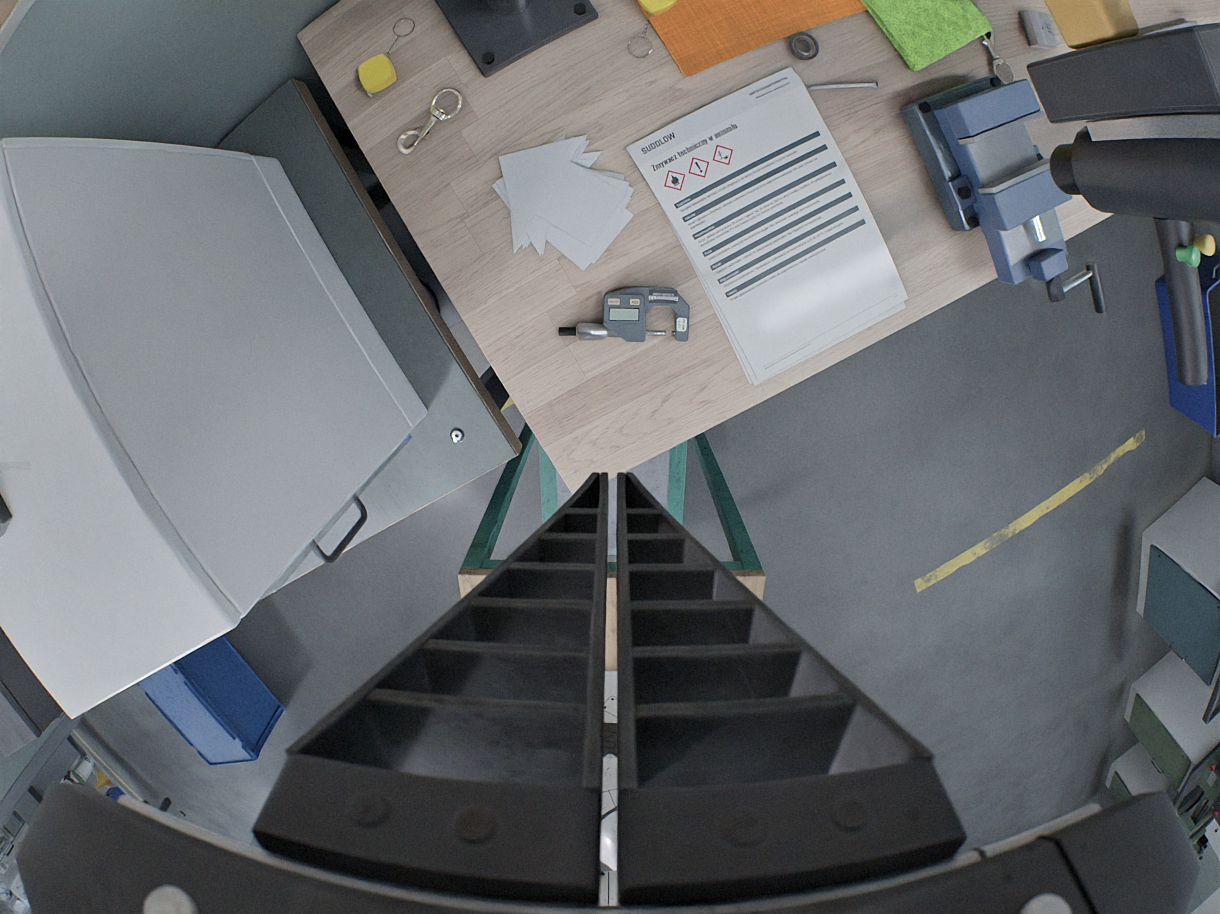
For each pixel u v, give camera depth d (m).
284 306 0.512
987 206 0.470
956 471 1.619
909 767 0.052
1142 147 0.185
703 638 0.090
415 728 0.067
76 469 0.264
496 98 0.521
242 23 0.400
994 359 1.481
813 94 0.511
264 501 0.384
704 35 0.488
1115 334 1.421
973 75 0.481
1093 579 1.797
